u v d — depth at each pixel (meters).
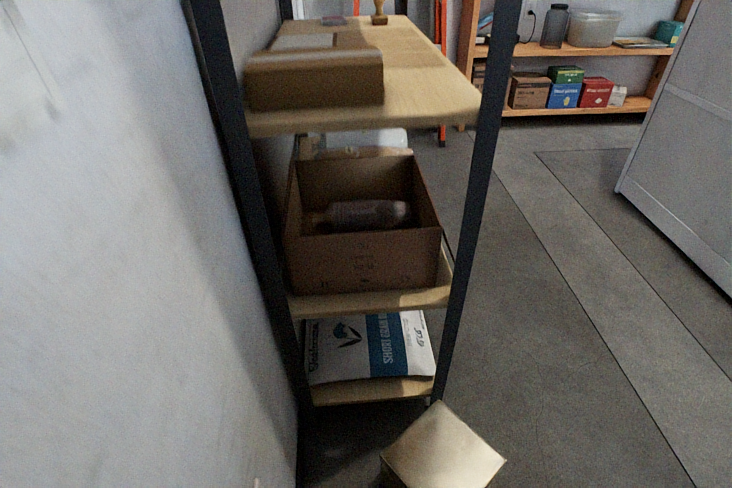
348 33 0.957
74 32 0.238
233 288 0.552
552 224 1.805
